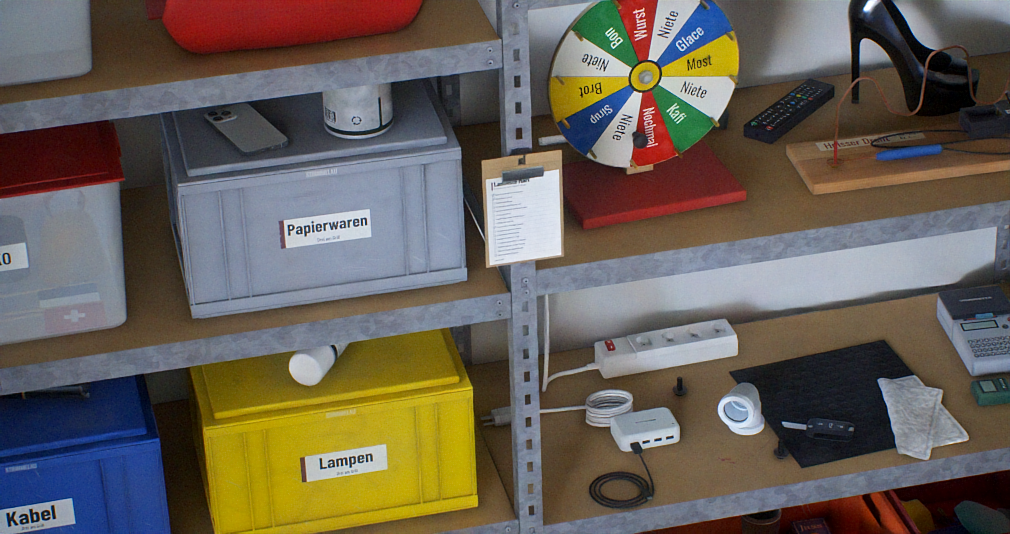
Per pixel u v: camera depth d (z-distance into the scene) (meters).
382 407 3.766
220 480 3.768
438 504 3.874
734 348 4.291
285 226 3.589
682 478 3.992
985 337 4.259
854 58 4.059
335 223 3.604
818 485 3.983
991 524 4.328
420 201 3.618
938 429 4.079
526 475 3.835
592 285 3.703
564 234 3.758
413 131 3.606
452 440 3.831
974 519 4.312
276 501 3.810
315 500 3.825
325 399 3.755
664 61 3.764
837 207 3.806
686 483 3.980
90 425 3.704
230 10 3.411
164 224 3.881
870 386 4.201
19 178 3.489
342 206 3.594
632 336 4.283
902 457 4.025
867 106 4.093
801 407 4.153
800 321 4.390
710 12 3.749
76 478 3.693
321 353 3.764
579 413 4.161
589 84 3.743
